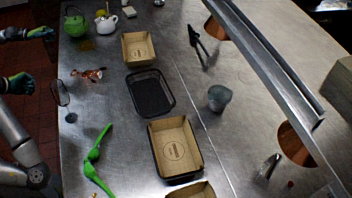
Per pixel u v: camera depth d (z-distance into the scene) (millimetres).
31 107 2132
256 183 821
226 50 1381
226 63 1308
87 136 955
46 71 2447
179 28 1485
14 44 2703
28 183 642
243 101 1143
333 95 519
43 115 2089
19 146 656
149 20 1520
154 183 856
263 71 553
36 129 1987
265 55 551
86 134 961
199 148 965
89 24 1455
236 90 1185
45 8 2041
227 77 1238
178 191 791
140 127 1007
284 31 671
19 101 2162
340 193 383
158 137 978
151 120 1034
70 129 968
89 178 812
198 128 1027
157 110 1066
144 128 1005
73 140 937
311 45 640
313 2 2265
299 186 880
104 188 801
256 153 967
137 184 848
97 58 1257
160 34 1431
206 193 827
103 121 1009
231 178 890
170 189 847
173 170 891
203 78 1220
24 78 824
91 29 1422
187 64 1277
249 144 993
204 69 1263
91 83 1141
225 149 970
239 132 1028
